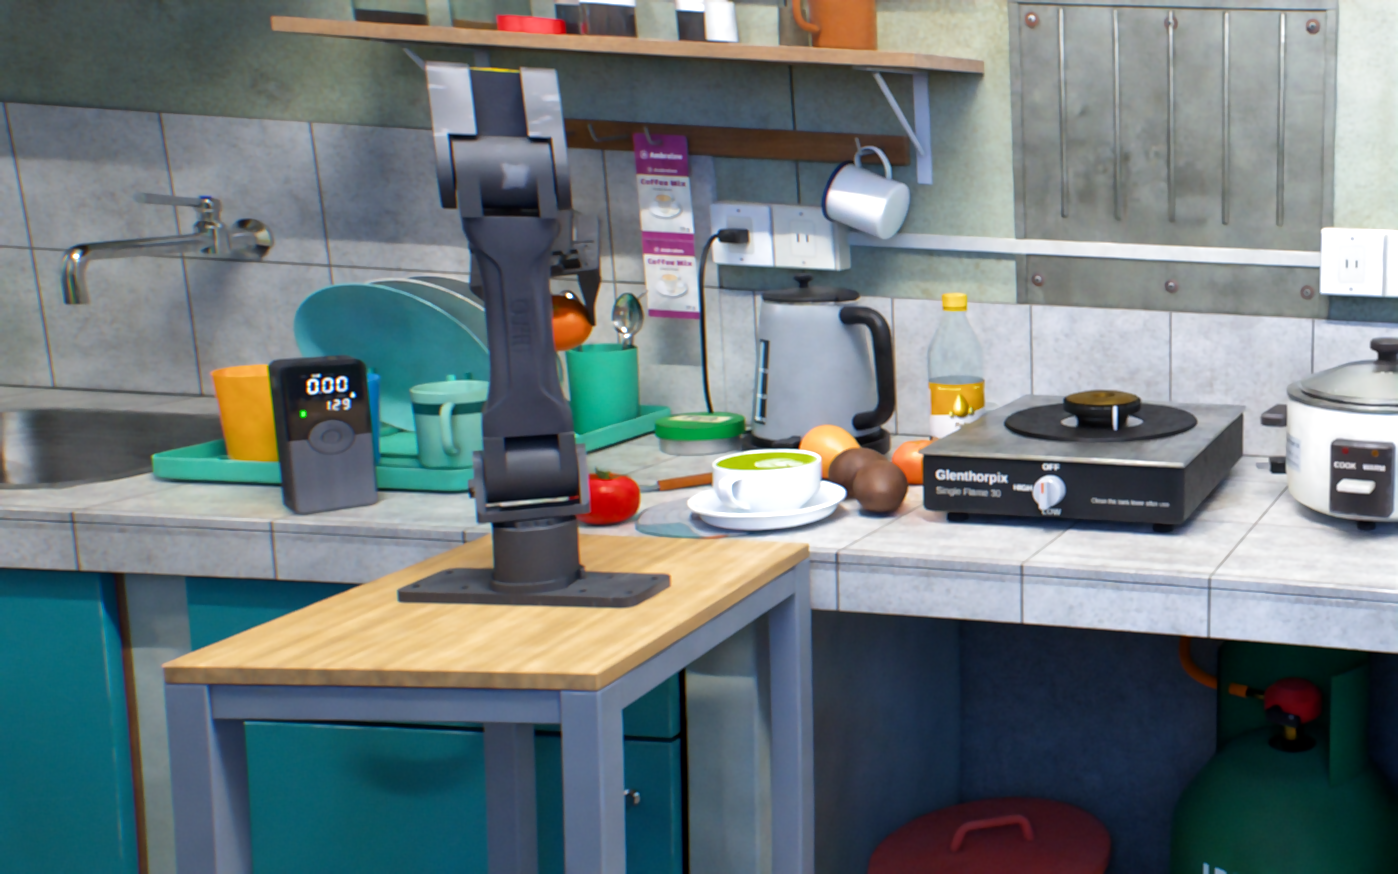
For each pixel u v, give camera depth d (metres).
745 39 2.113
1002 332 2.115
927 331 2.134
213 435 2.190
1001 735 2.229
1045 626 2.186
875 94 2.095
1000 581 1.581
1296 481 1.755
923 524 1.715
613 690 1.253
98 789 1.812
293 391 1.704
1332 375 1.757
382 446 2.014
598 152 2.168
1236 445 1.953
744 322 2.179
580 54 2.157
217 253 2.213
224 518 1.716
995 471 1.693
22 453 2.216
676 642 1.346
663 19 2.127
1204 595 1.545
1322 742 1.900
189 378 2.335
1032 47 2.039
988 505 1.701
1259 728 1.958
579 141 2.163
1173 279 2.064
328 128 2.227
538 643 1.295
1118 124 2.035
